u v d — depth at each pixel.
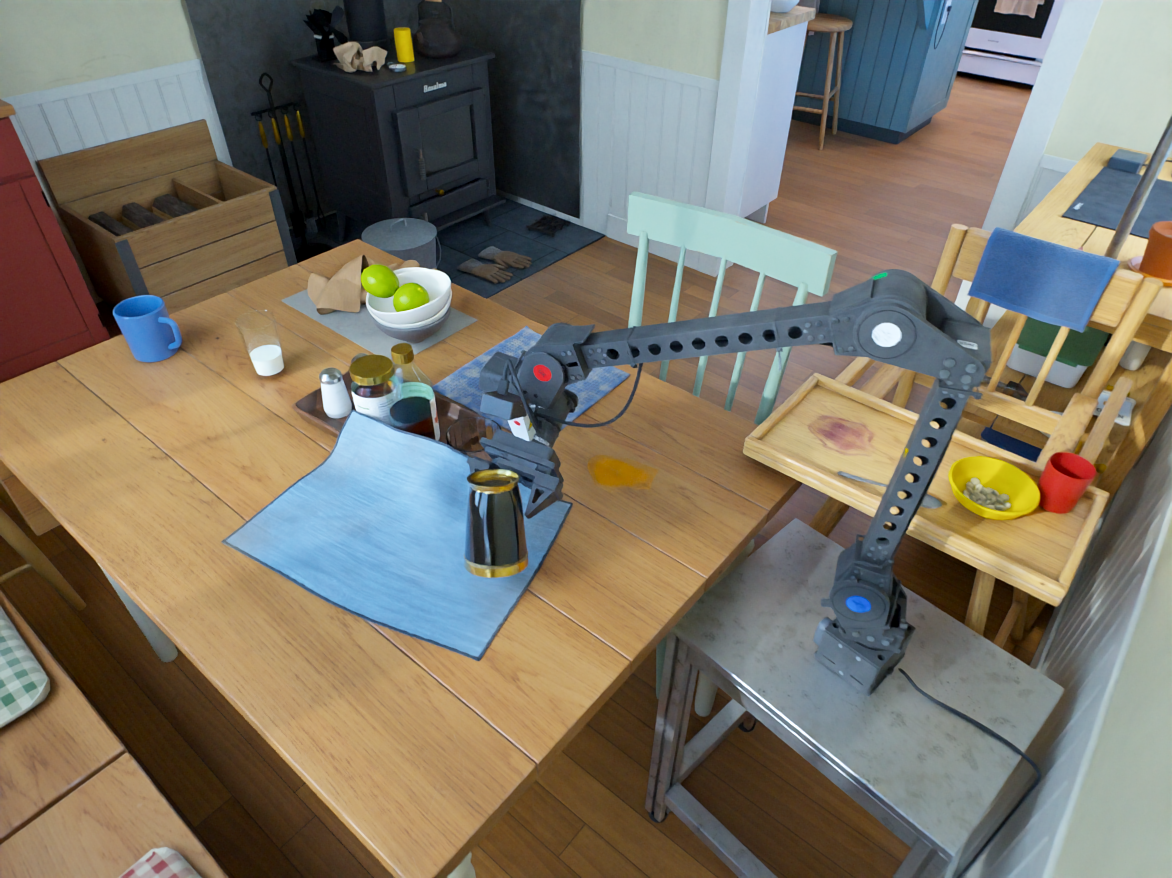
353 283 1.552
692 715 1.705
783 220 3.729
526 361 0.932
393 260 1.733
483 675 0.919
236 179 3.072
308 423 1.281
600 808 1.545
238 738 1.646
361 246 1.784
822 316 0.789
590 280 3.233
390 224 2.831
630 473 1.199
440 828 0.783
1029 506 1.067
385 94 2.826
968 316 0.787
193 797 1.548
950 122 4.923
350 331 1.500
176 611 0.984
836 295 0.798
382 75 2.832
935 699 1.042
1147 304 1.237
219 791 1.558
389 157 2.956
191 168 3.064
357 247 1.779
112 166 2.841
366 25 2.991
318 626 0.970
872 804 0.969
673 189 3.204
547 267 3.317
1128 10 2.010
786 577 1.209
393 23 3.488
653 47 2.939
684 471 1.204
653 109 3.074
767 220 3.726
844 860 1.476
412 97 2.923
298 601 0.999
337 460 1.202
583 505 1.146
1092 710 0.917
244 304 1.574
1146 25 2.002
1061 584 0.977
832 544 1.265
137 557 1.052
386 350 1.450
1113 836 0.633
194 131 3.013
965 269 1.392
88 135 2.770
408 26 3.554
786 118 3.416
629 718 1.697
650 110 3.085
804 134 4.699
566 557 1.064
